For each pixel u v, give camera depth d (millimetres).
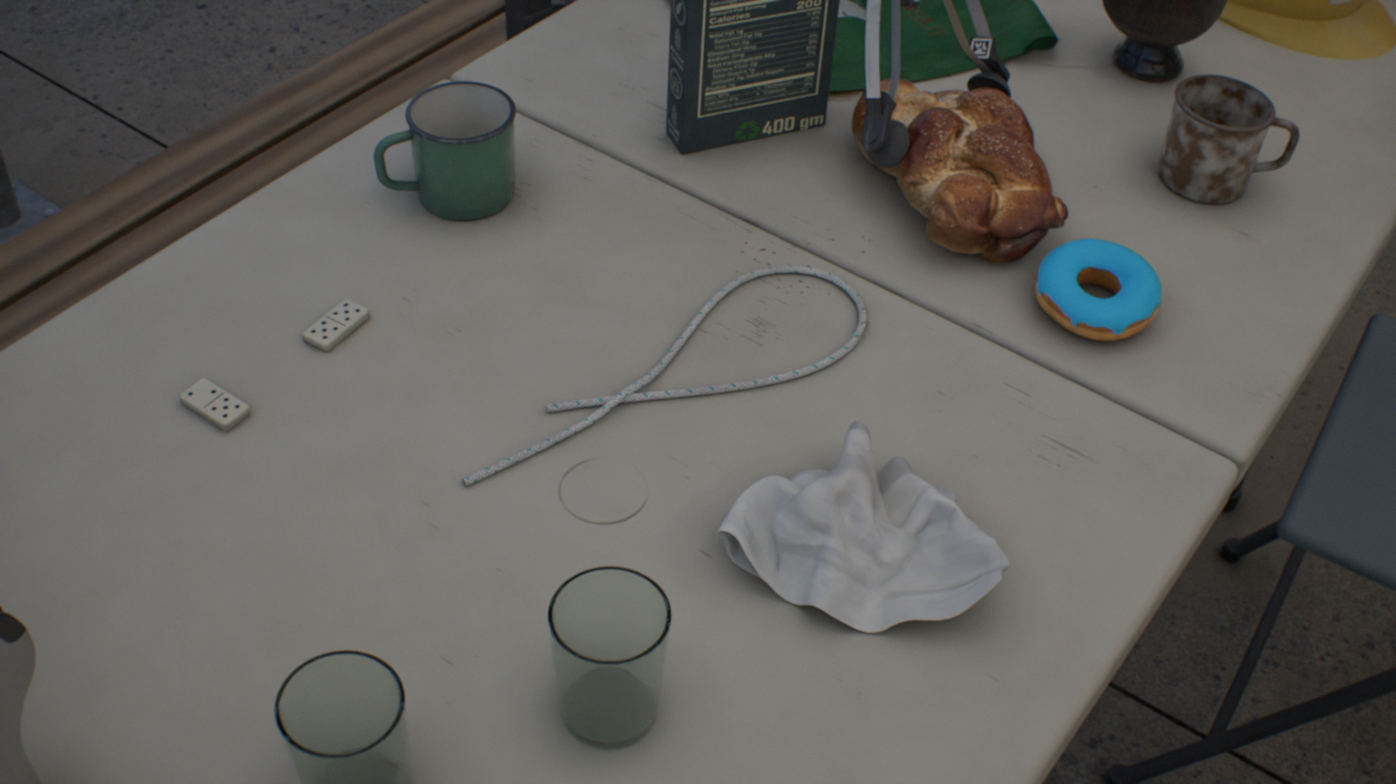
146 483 971
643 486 989
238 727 841
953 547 930
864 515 918
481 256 1153
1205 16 1306
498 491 980
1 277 1557
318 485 977
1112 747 1718
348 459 995
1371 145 1327
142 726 837
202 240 1154
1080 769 1696
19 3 2827
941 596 919
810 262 1164
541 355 1075
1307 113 1359
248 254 1144
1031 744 856
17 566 915
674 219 1196
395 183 1171
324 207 1189
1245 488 2027
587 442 1015
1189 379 1087
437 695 864
